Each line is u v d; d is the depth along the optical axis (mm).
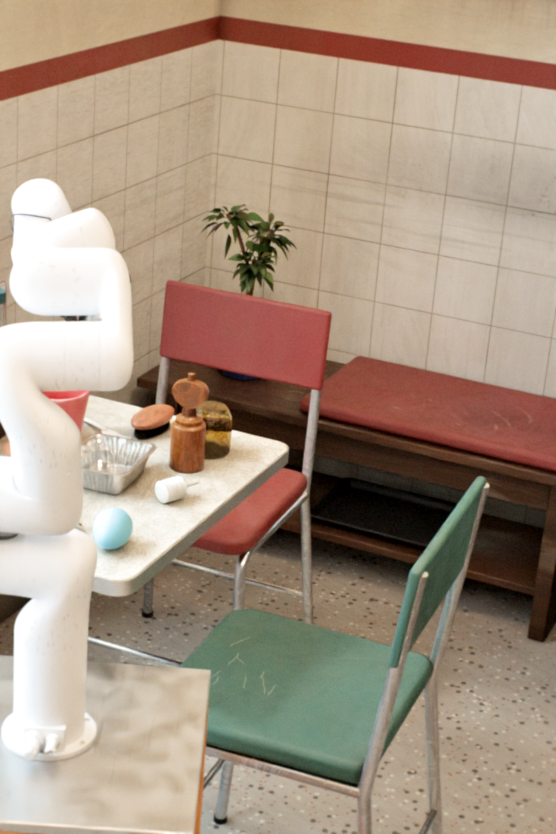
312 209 4074
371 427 3755
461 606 3910
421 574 2297
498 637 3785
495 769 3292
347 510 4055
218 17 3999
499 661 3685
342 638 2786
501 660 3690
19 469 1977
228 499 2666
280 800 3146
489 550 3909
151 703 2304
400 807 3152
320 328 3315
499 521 4061
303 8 3908
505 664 3675
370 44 3868
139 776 2141
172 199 3993
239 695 2598
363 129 3947
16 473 1988
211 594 3879
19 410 1918
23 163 3337
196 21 3897
